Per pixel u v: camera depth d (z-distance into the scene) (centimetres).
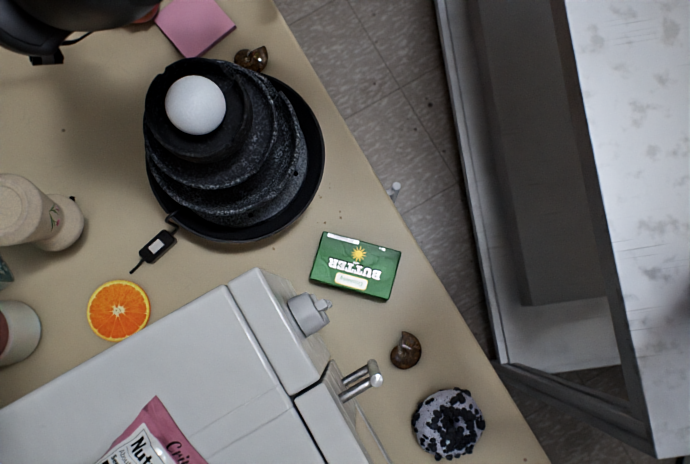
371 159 176.5
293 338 55.0
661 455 77.7
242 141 59.4
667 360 78.8
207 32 84.9
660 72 82.6
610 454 167.7
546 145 151.0
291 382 54.6
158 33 86.0
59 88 85.3
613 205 80.9
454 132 177.1
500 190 159.2
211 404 54.3
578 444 168.0
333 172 83.8
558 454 167.8
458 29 164.7
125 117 84.8
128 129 84.6
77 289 82.5
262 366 54.6
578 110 84.8
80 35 86.0
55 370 81.4
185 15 85.1
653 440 77.9
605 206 80.9
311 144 78.2
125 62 85.6
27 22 44.5
